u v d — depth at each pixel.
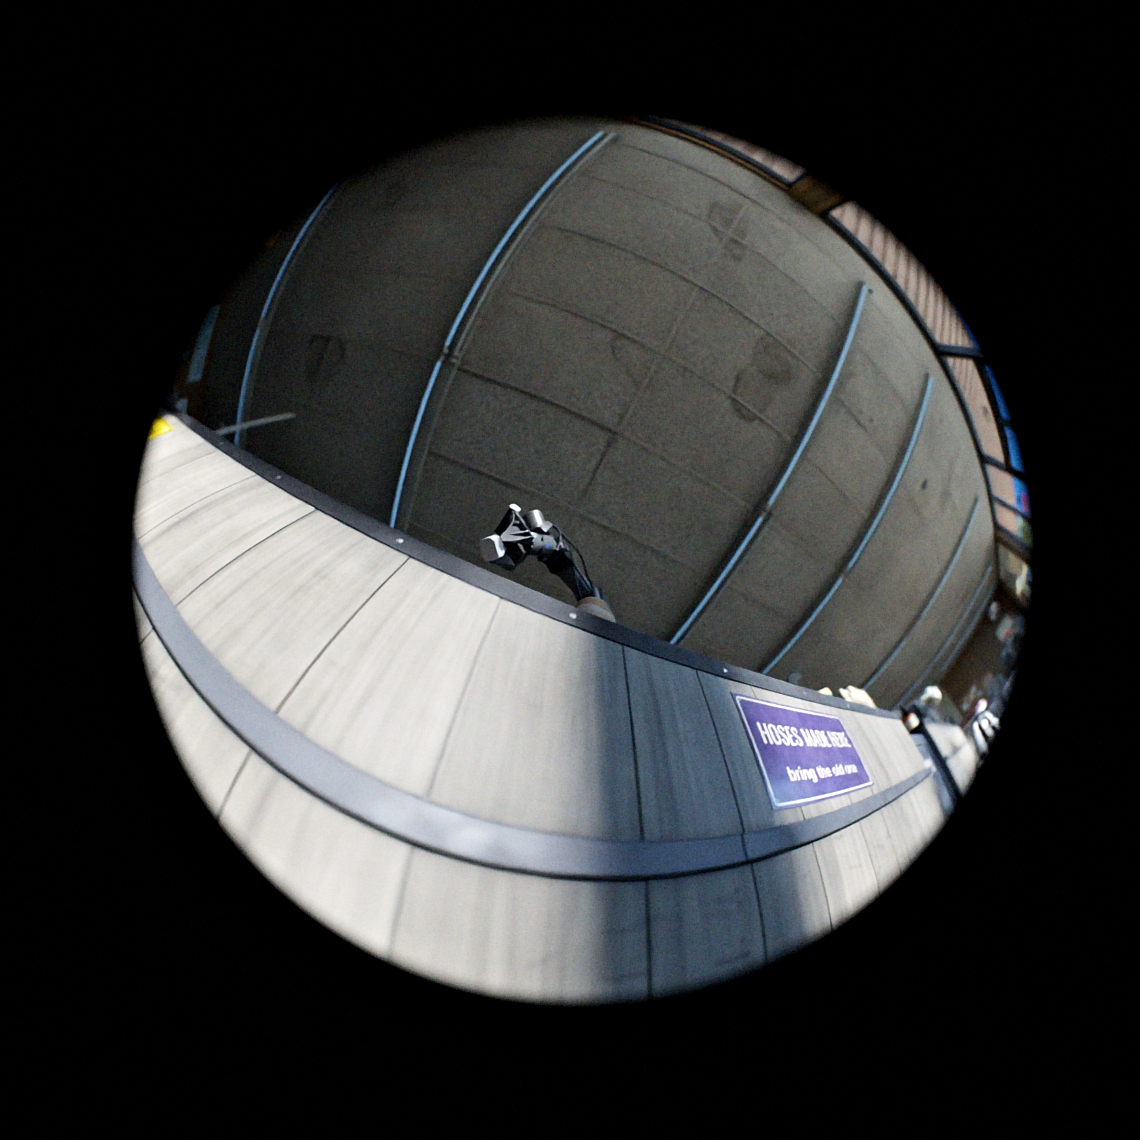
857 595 2.438
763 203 0.928
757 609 2.495
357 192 0.716
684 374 1.717
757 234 1.122
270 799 0.092
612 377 1.748
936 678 3.523
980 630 2.808
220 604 0.173
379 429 1.867
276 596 0.236
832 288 1.220
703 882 0.174
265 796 0.091
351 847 0.108
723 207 1.038
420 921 0.081
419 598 0.367
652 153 0.787
